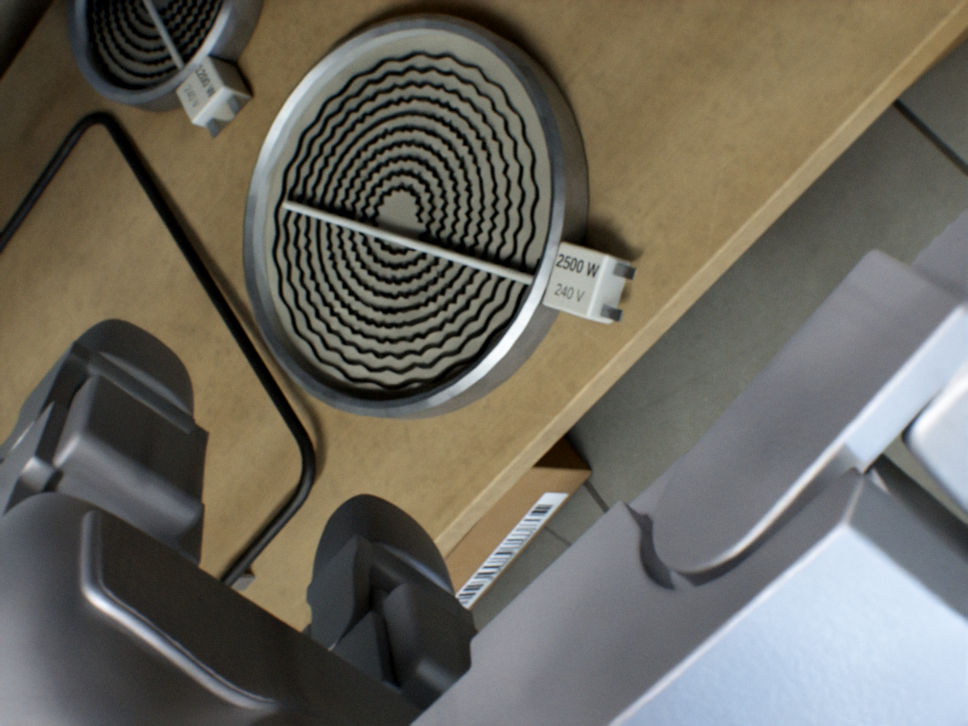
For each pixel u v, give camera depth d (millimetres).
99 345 218
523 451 734
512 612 110
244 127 880
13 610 126
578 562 107
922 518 89
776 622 87
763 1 678
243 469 851
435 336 755
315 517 814
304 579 814
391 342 771
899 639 88
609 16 729
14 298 1000
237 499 852
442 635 203
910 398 89
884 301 95
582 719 93
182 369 233
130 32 929
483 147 746
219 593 147
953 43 845
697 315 938
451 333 749
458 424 760
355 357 787
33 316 985
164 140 923
